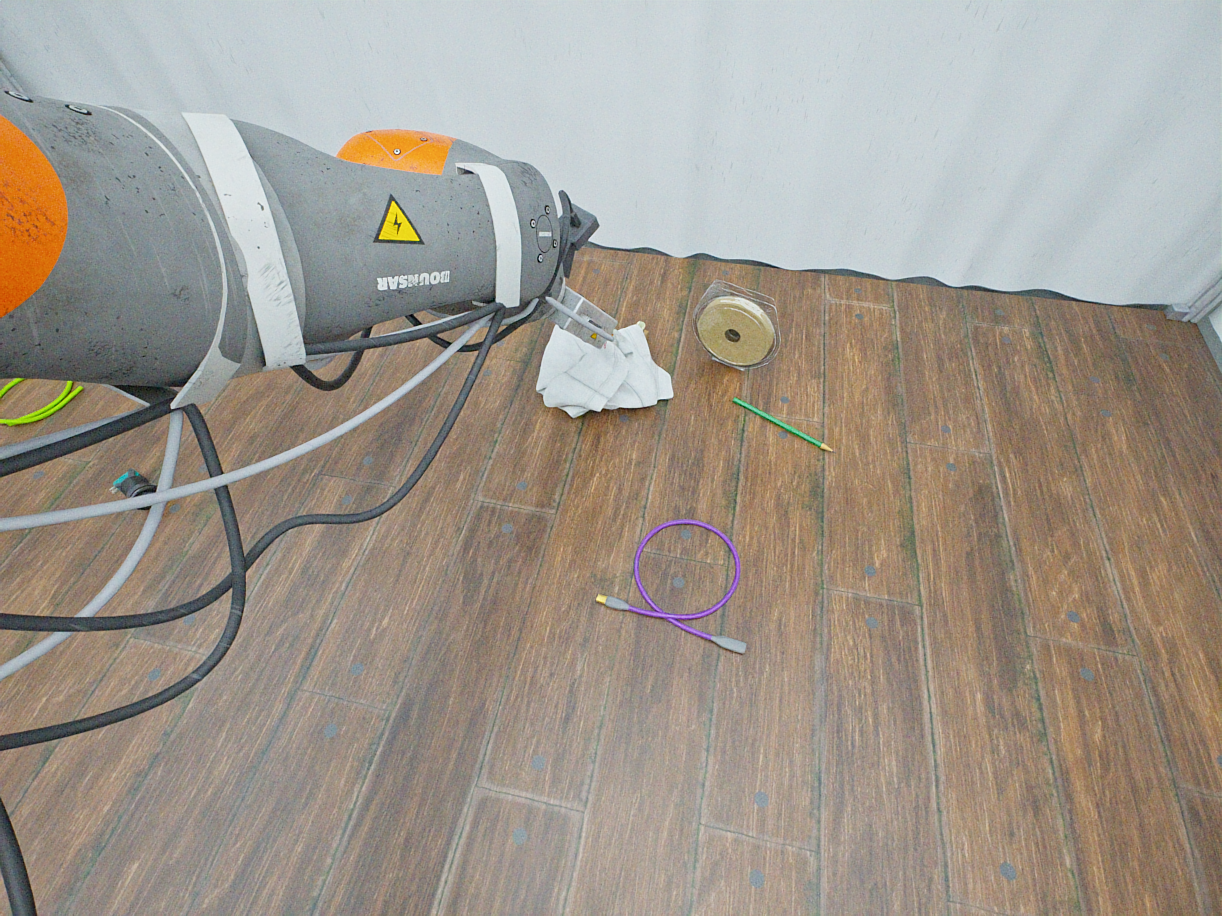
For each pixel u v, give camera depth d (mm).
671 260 947
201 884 495
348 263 319
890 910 473
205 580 652
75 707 579
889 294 888
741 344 764
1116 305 911
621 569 647
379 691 580
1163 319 843
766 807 515
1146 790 515
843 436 740
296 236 294
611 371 755
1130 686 564
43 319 204
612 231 946
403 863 499
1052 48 645
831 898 478
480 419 771
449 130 854
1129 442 724
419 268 350
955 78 679
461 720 563
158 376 272
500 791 528
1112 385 776
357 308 338
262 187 281
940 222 830
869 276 955
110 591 280
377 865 499
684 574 641
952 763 530
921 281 943
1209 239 770
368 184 323
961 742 540
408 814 520
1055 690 563
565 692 575
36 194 198
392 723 563
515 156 872
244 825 518
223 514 317
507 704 570
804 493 695
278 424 776
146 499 277
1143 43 618
